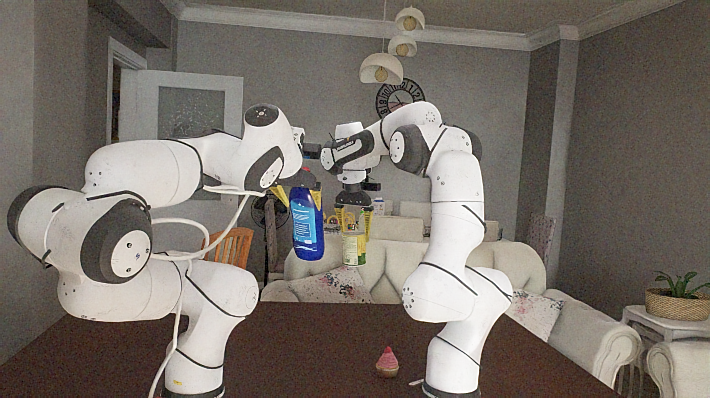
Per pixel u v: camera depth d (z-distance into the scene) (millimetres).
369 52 5500
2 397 1299
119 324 1866
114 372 1478
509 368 1683
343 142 1487
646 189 4042
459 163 1143
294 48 5408
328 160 1550
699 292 3192
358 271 3208
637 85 4208
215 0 4995
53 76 2609
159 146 871
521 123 5759
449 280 1107
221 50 5326
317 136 5514
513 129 5754
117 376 1454
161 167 850
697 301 2995
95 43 3740
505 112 5727
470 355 1140
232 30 5322
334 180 5575
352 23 5382
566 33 5037
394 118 1342
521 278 3332
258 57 5374
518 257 3335
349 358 1684
